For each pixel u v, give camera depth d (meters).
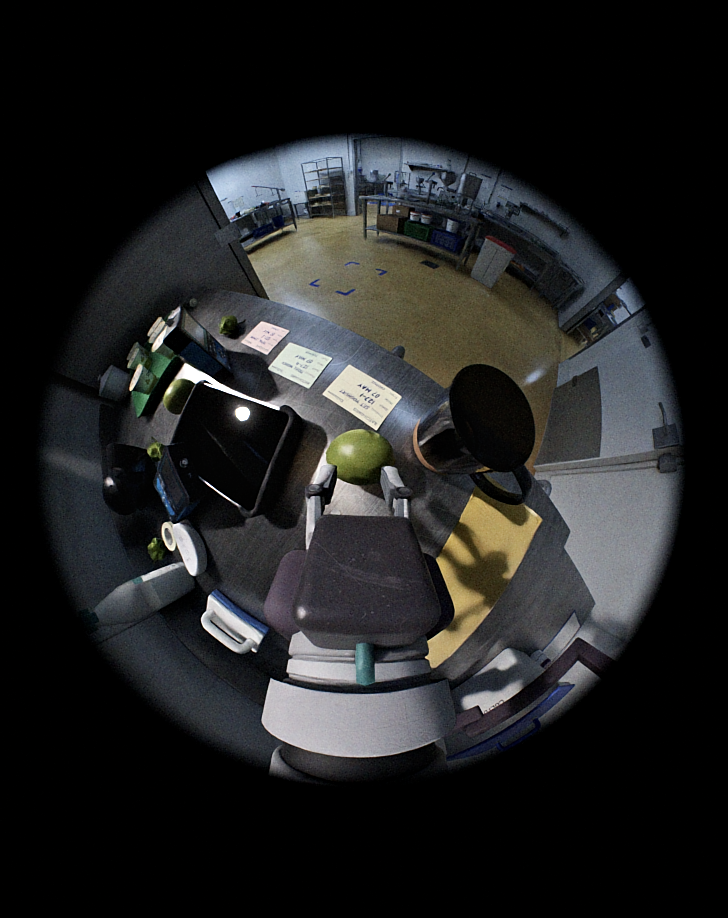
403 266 1.375
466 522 0.194
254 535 0.203
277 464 0.179
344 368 0.225
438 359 1.185
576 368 0.866
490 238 0.686
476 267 1.173
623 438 0.287
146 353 0.252
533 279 1.134
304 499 0.207
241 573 0.197
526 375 1.157
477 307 1.267
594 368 0.554
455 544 0.191
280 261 1.504
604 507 0.360
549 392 1.131
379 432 0.213
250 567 0.198
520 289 1.356
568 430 0.778
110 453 0.128
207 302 0.278
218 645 0.161
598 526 0.357
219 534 0.204
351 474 0.155
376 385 0.218
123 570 0.125
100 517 0.129
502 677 0.120
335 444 0.159
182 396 0.189
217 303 0.271
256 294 0.643
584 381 0.674
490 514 0.193
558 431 0.889
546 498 0.192
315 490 0.100
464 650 0.166
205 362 0.173
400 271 1.357
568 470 0.720
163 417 0.234
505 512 0.192
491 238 0.682
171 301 0.306
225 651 0.160
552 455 0.873
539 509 0.191
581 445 0.615
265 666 0.170
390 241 1.507
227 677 0.112
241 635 0.160
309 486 0.103
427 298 1.281
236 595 0.192
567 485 0.696
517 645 0.178
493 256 0.876
